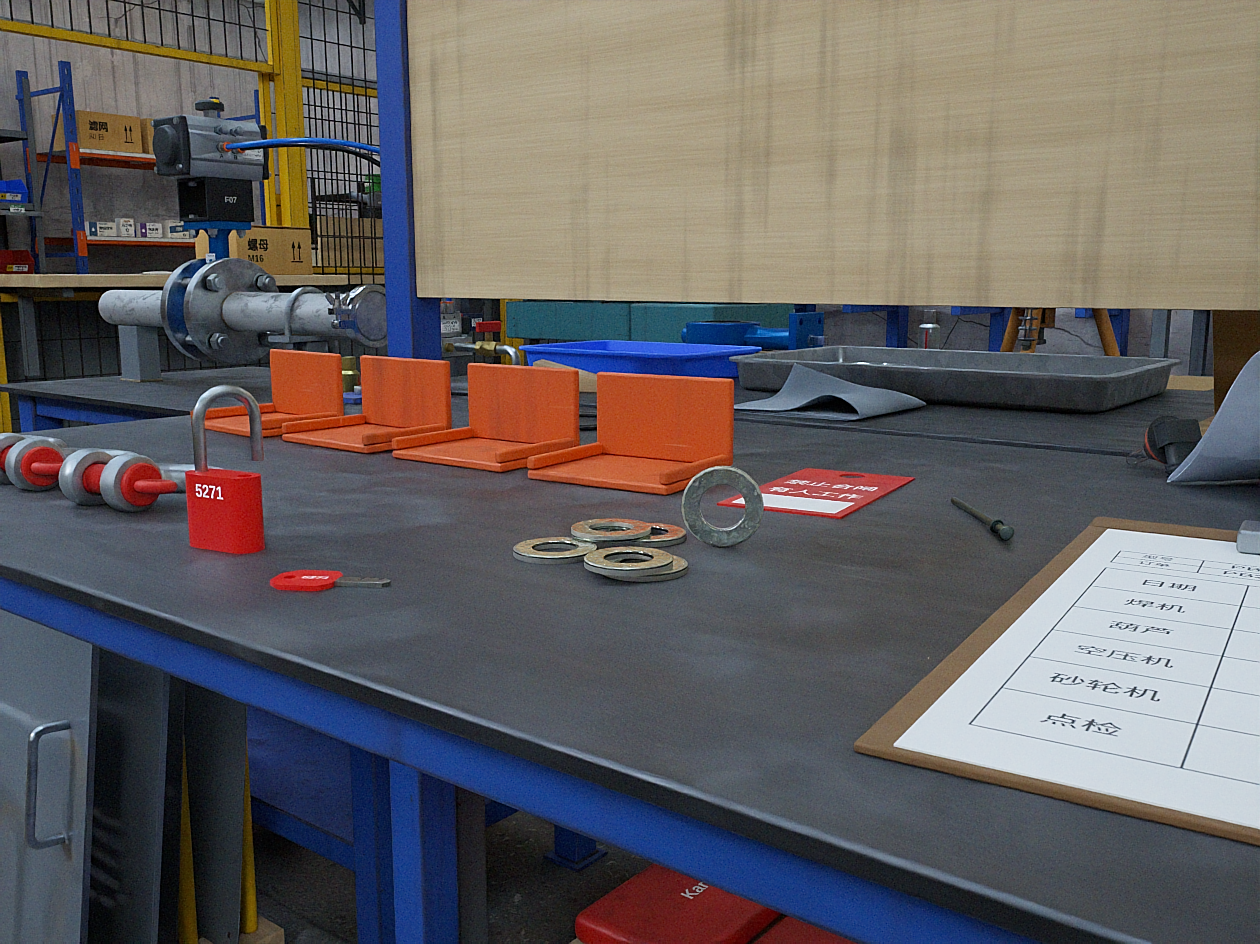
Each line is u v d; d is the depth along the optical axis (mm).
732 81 891
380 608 427
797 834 259
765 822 264
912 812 265
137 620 433
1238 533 495
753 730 313
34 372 2986
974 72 775
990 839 253
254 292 1755
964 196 790
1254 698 327
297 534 549
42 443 659
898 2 801
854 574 475
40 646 1212
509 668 362
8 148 6283
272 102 7523
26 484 654
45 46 6381
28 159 6290
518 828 1933
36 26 2933
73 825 1174
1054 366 1252
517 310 3485
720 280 922
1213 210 698
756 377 1210
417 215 1131
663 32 924
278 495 645
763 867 310
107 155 6153
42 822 1215
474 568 485
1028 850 248
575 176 1000
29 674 1228
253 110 7420
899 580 465
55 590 471
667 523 572
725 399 696
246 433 874
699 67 908
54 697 1195
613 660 369
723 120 901
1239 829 252
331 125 7509
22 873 1244
